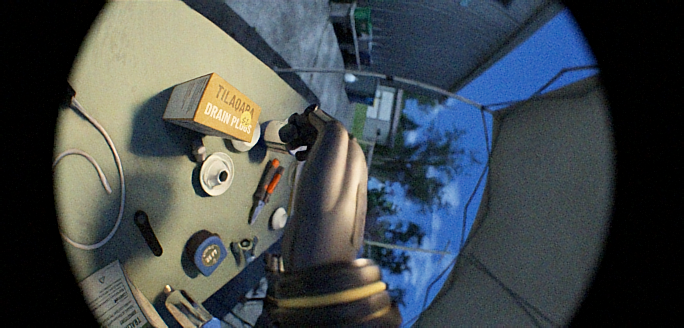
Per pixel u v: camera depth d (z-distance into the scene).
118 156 0.061
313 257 0.061
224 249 0.232
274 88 0.354
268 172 0.391
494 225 0.937
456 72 3.083
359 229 0.083
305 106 0.560
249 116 0.170
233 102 0.139
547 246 0.326
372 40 3.102
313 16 1.593
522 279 0.441
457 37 1.924
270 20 0.974
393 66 4.077
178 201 0.164
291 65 1.596
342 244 0.069
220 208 0.262
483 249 0.981
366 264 0.066
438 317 1.094
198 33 0.116
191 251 0.166
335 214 0.073
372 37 2.982
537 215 0.506
